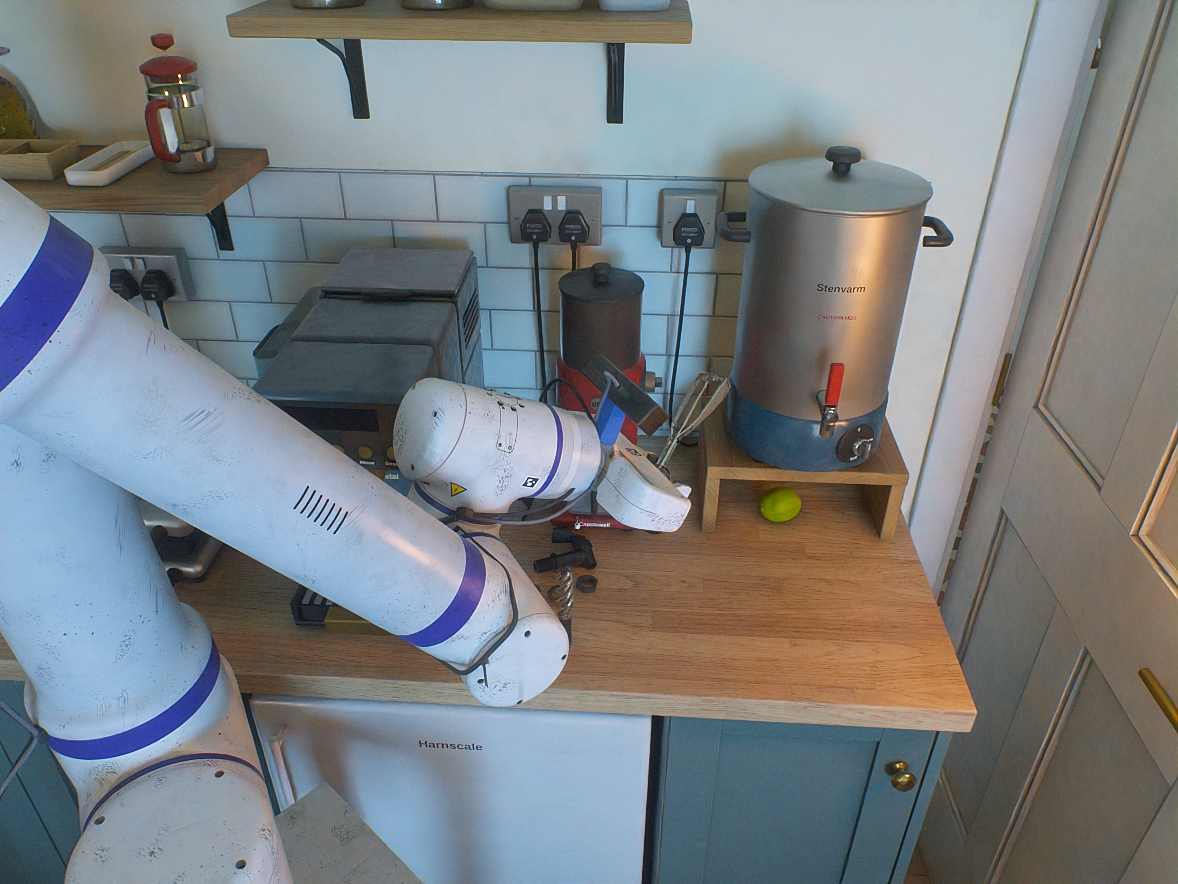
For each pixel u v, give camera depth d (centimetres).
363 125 140.3
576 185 142.5
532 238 141.3
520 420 87.3
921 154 137.1
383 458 109.0
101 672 74.4
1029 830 148.0
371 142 141.7
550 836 134.8
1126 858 120.8
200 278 155.6
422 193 144.9
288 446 60.7
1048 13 124.1
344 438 107.8
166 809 74.7
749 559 137.6
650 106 136.0
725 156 139.2
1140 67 118.4
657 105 135.8
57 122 143.3
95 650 73.2
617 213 144.5
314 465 62.3
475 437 83.8
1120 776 122.5
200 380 56.0
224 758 82.4
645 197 142.8
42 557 67.3
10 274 46.0
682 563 136.8
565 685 116.6
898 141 136.3
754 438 133.6
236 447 57.4
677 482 101.9
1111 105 124.6
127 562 73.0
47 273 47.6
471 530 87.4
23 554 66.6
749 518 146.1
